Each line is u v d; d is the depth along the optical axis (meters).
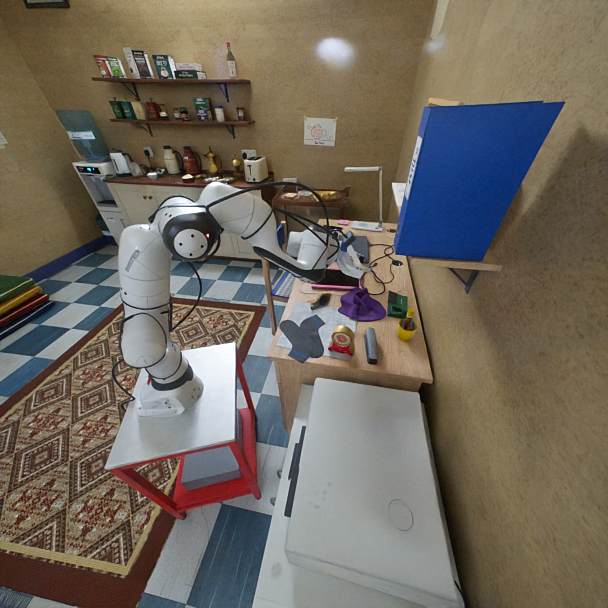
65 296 2.546
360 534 0.549
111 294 2.563
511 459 0.513
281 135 2.486
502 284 0.598
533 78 0.594
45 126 2.710
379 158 2.456
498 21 0.806
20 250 2.595
